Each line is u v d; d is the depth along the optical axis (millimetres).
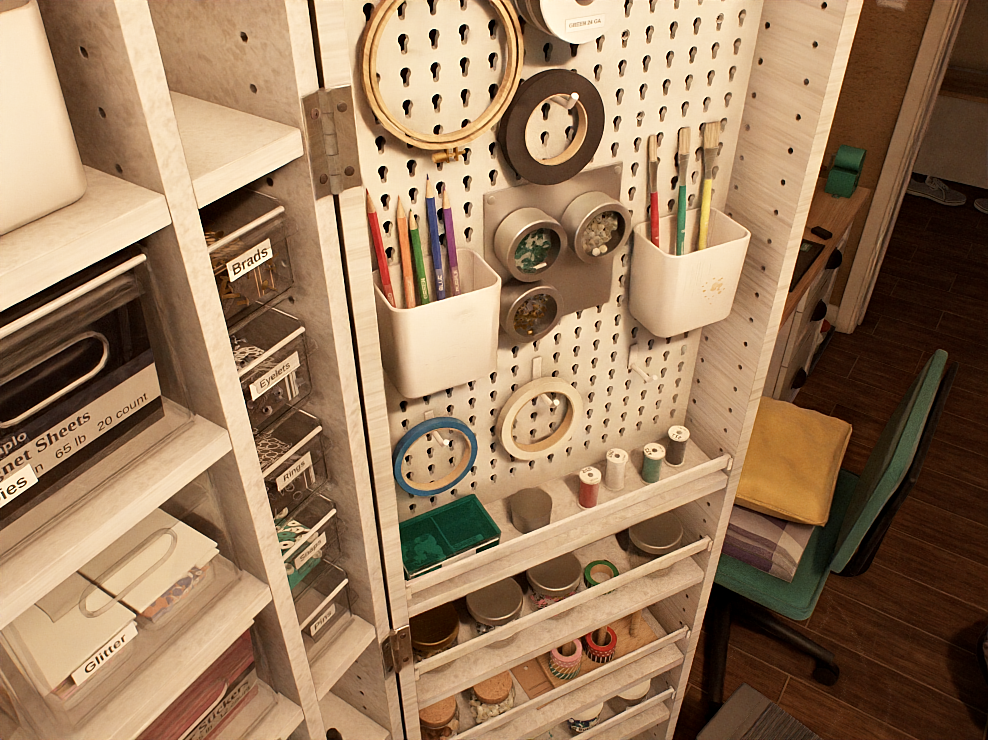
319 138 540
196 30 536
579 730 1311
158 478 534
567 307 865
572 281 847
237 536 658
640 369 952
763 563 1675
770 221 833
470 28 650
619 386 979
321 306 618
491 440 931
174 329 537
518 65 663
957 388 2860
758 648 2089
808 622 2148
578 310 875
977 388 2860
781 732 1411
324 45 513
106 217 440
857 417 2749
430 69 672
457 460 925
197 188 477
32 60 402
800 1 724
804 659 2065
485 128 678
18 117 406
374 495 767
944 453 2618
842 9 688
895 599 2199
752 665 2053
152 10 549
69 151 435
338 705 1014
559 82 693
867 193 2359
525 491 965
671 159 818
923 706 1968
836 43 703
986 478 2534
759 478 1648
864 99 2660
